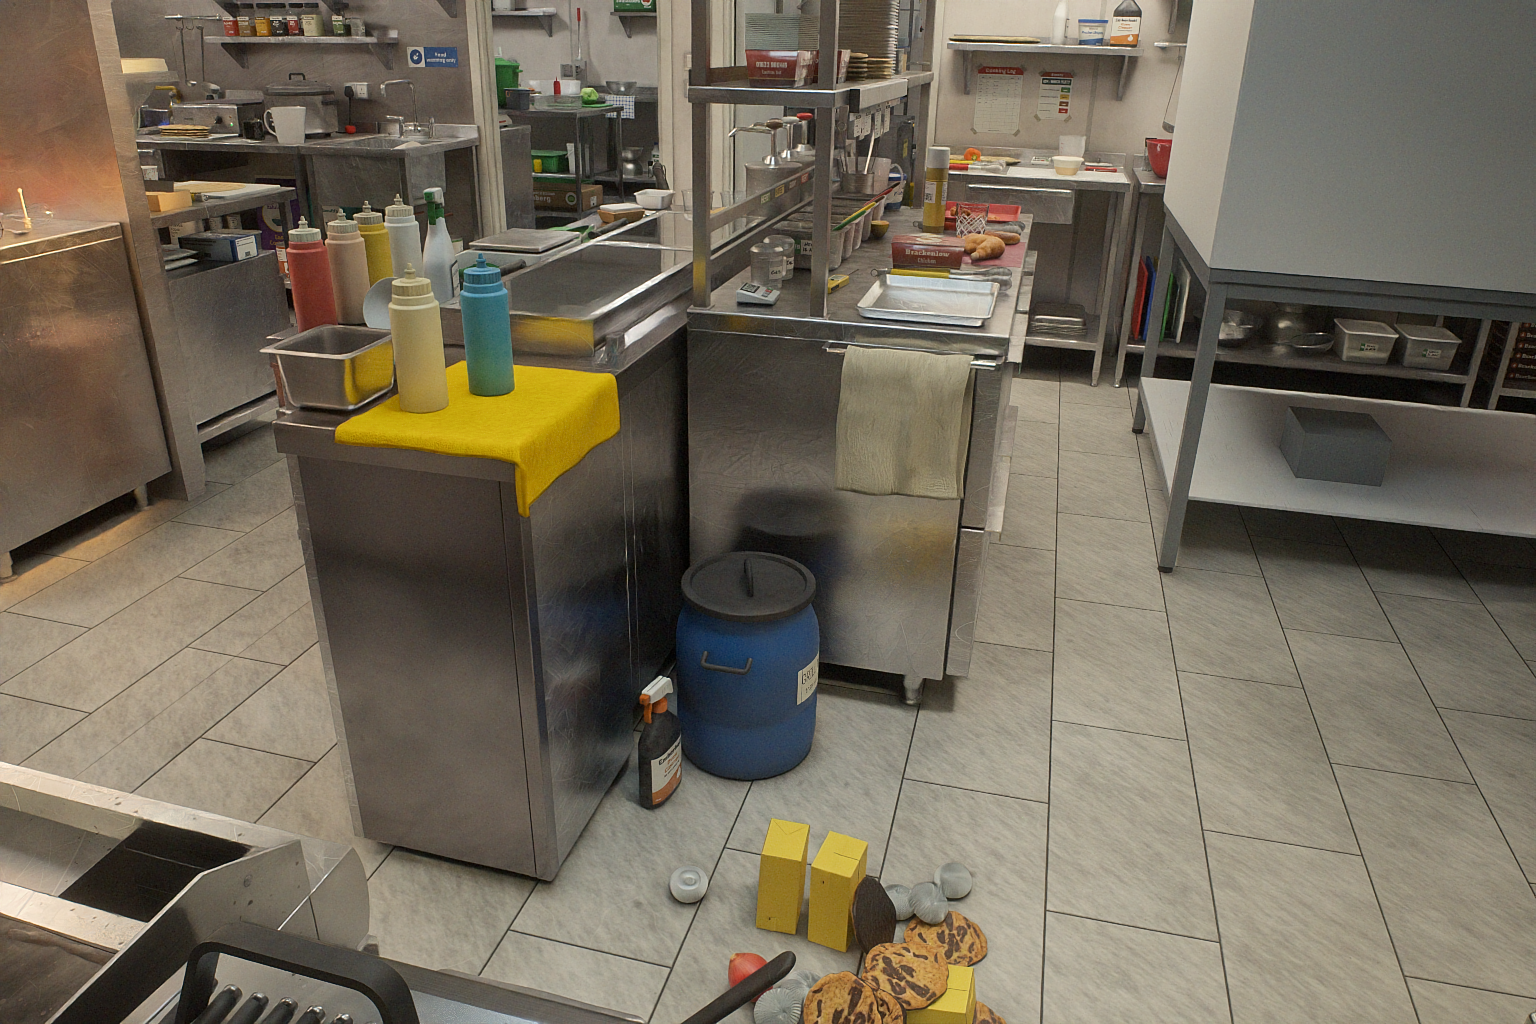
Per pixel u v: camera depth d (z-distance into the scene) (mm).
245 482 3565
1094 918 1857
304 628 2704
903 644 2337
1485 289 2579
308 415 1649
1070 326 4781
